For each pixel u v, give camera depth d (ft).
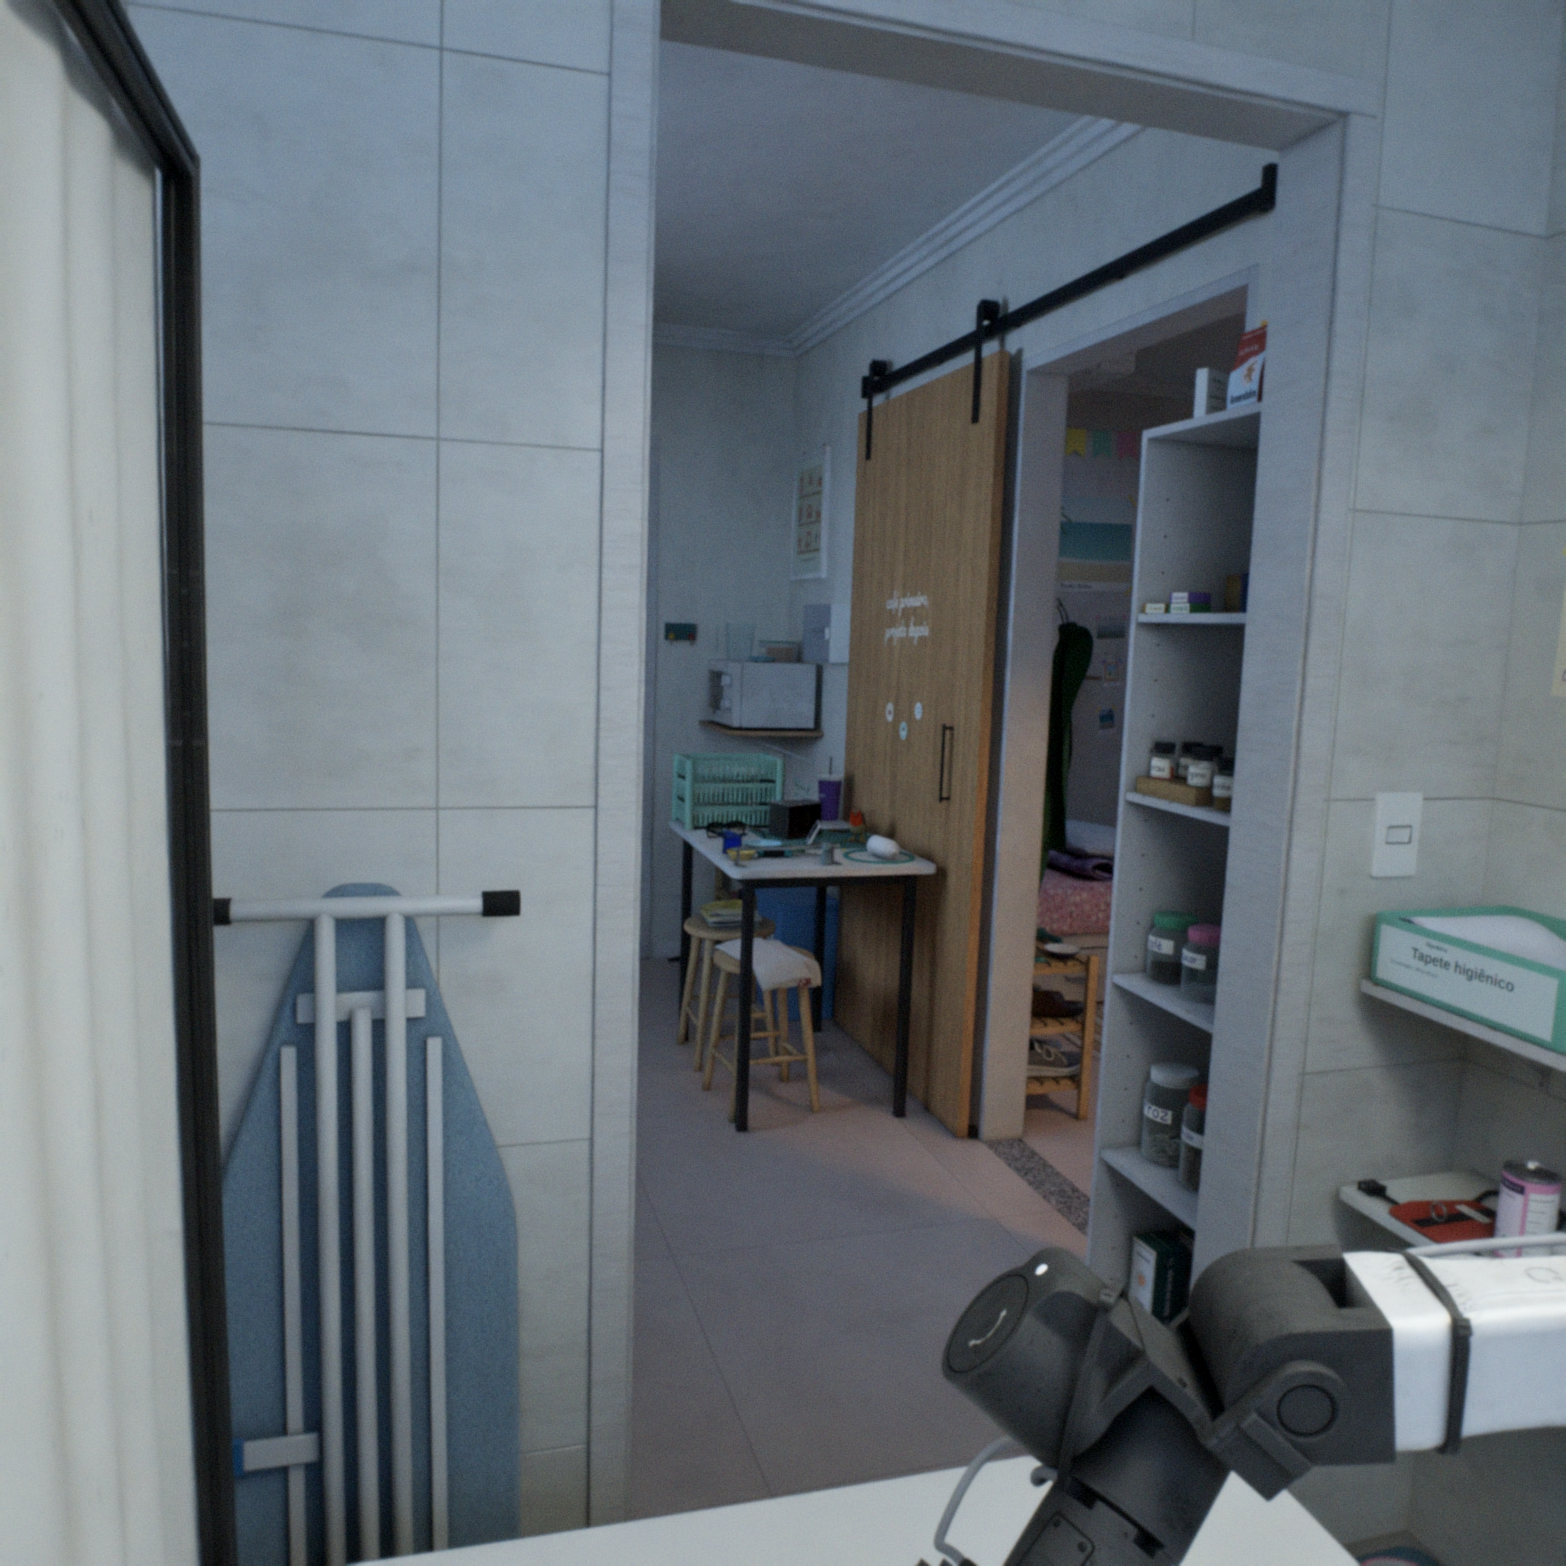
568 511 4.445
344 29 4.026
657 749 16.747
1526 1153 5.693
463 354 4.271
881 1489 3.308
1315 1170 5.858
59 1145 1.951
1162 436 6.926
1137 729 7.239
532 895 4.586
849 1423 7.160
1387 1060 5.901
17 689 1.718
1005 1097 11.271
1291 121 5.210
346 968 4.316
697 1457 6.814
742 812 13.768
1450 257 5.419
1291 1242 5.874
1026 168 9.995
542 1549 3.043
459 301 4.244
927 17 4.562
